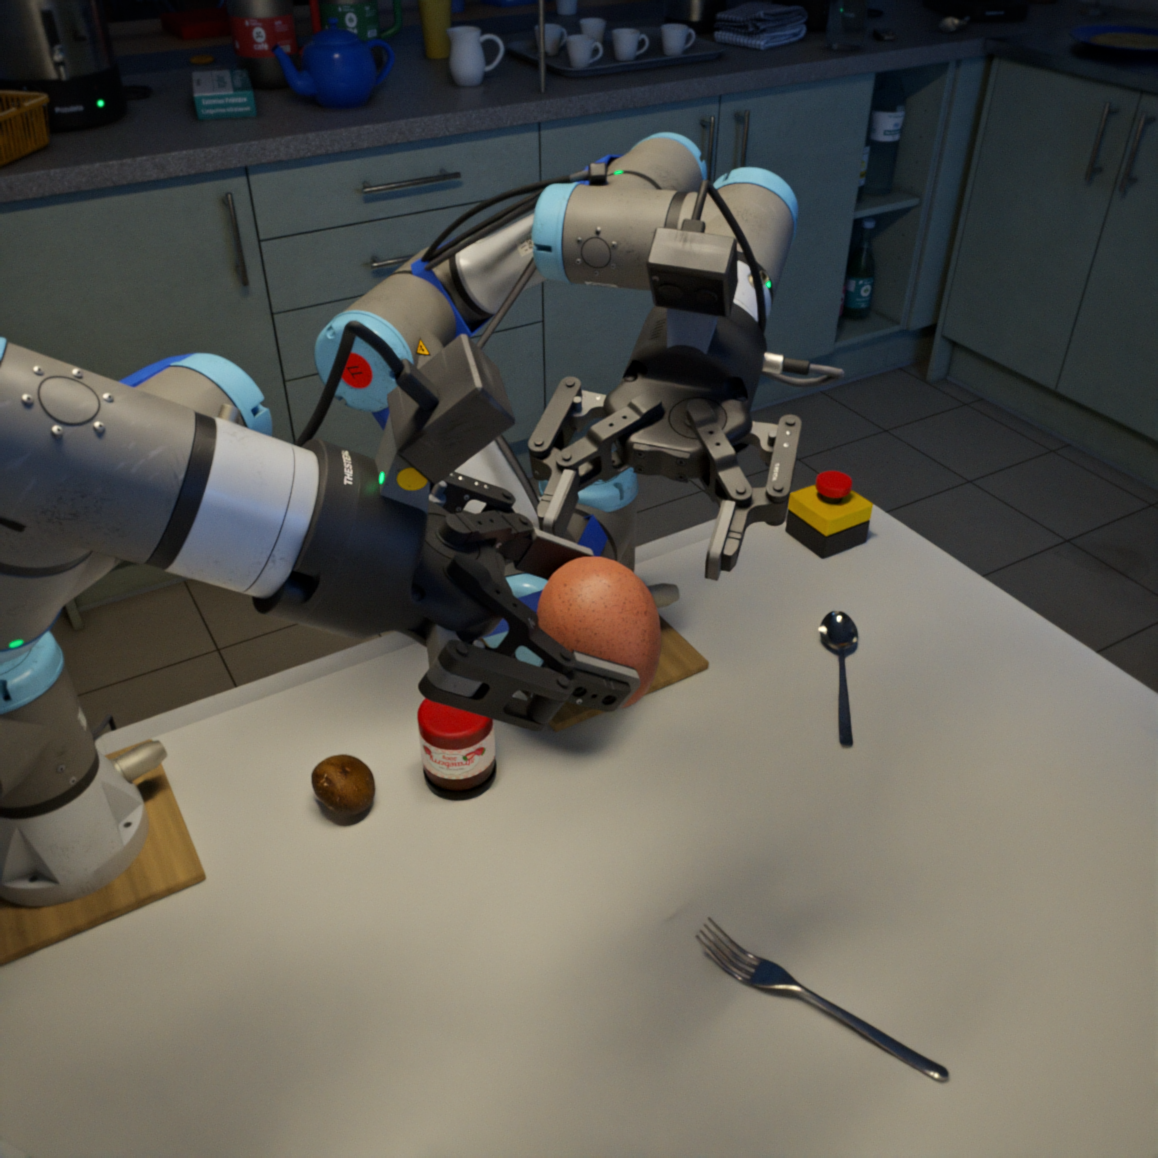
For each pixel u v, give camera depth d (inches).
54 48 71.21
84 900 33.85
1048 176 102.95
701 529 51.24
